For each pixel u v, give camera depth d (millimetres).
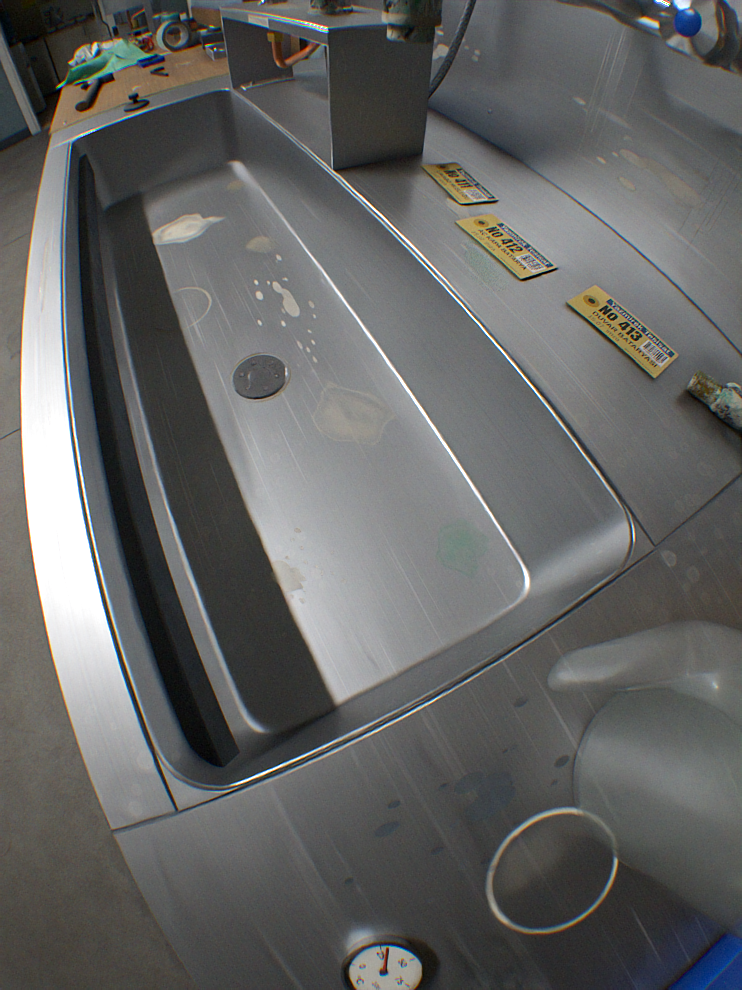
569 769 182
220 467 430
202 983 124
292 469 430
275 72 598
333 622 366
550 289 333
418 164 430
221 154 710
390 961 133
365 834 170
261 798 177
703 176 262
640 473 257
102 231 597
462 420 396
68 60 3466
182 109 598
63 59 3415
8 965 530
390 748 189
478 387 348
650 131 282
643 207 337
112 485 287
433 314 364
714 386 267
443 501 417
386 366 489
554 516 319
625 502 248
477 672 207
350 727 205
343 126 375
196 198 670
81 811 812
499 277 337
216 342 506
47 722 911
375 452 439
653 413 279
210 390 473
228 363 490
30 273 354
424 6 134
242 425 452
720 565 228
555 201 405
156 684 220
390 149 421
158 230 625
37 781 832
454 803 177
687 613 216
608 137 326
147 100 586
